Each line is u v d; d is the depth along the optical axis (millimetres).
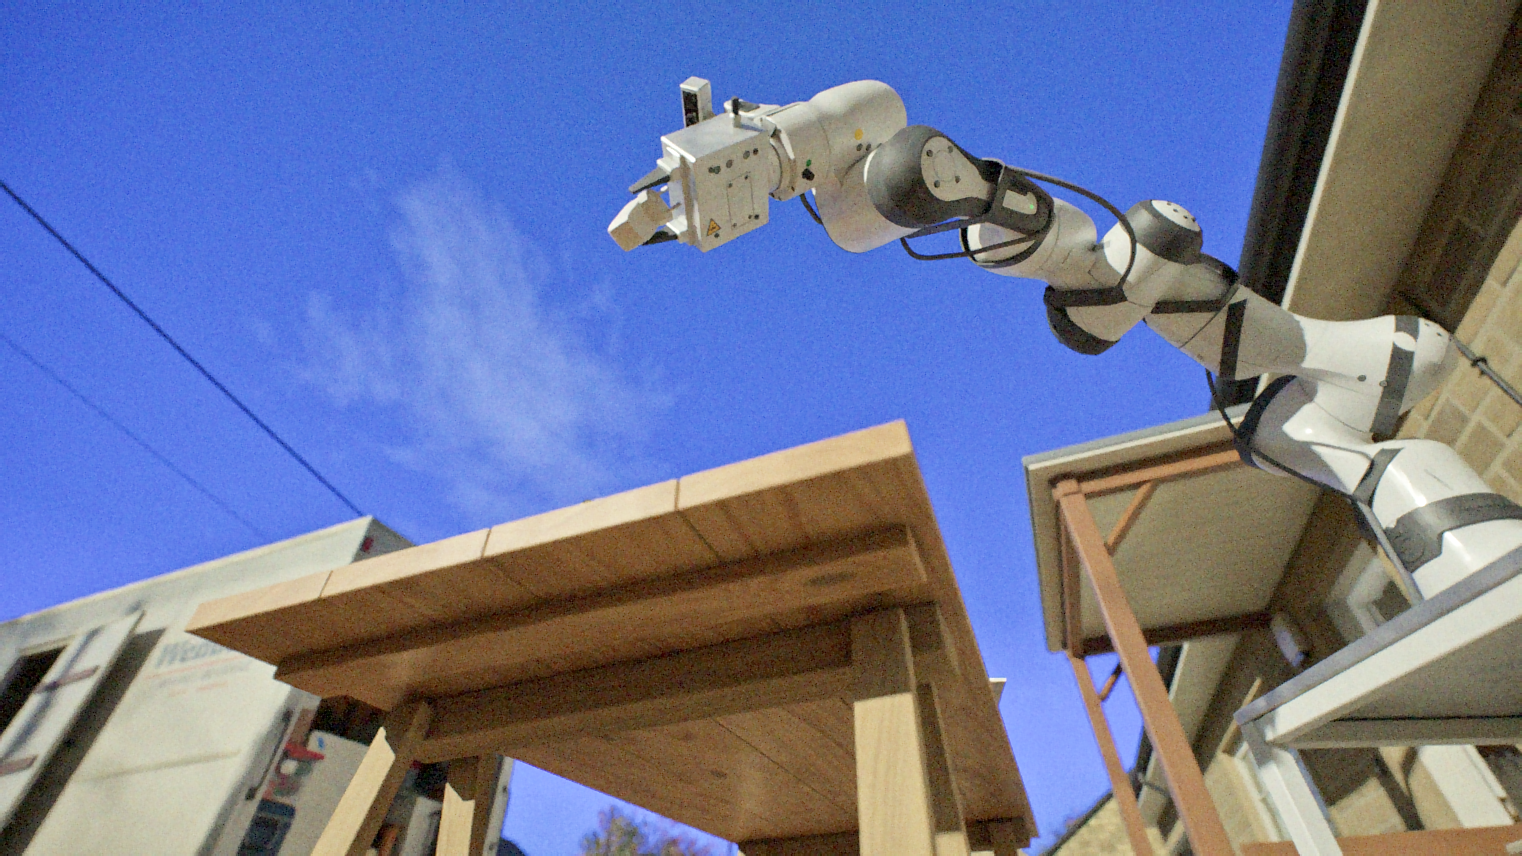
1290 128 1970
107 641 4907
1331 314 2435
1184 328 873
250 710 4056
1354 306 2408
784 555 476
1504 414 2035
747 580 477
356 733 5642
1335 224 2144
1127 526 2793
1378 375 770
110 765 4227
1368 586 3357
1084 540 2789
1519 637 588
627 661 632
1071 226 824
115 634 4917
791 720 783
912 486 421
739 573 481
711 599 498
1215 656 5004
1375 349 769
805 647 566
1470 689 694
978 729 825
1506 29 1709
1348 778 3676
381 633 574
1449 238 2067
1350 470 772
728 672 580
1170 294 857
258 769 3762
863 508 439
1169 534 3438
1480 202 1926
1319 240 2189
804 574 471
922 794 415
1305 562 3499
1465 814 2940
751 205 667
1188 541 3497
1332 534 3166
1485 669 649
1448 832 1859
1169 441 2843
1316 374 808
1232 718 5372
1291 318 830
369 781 617
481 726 652
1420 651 566
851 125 679
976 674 678
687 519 446
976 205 672
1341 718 764
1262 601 4073
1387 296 2376
